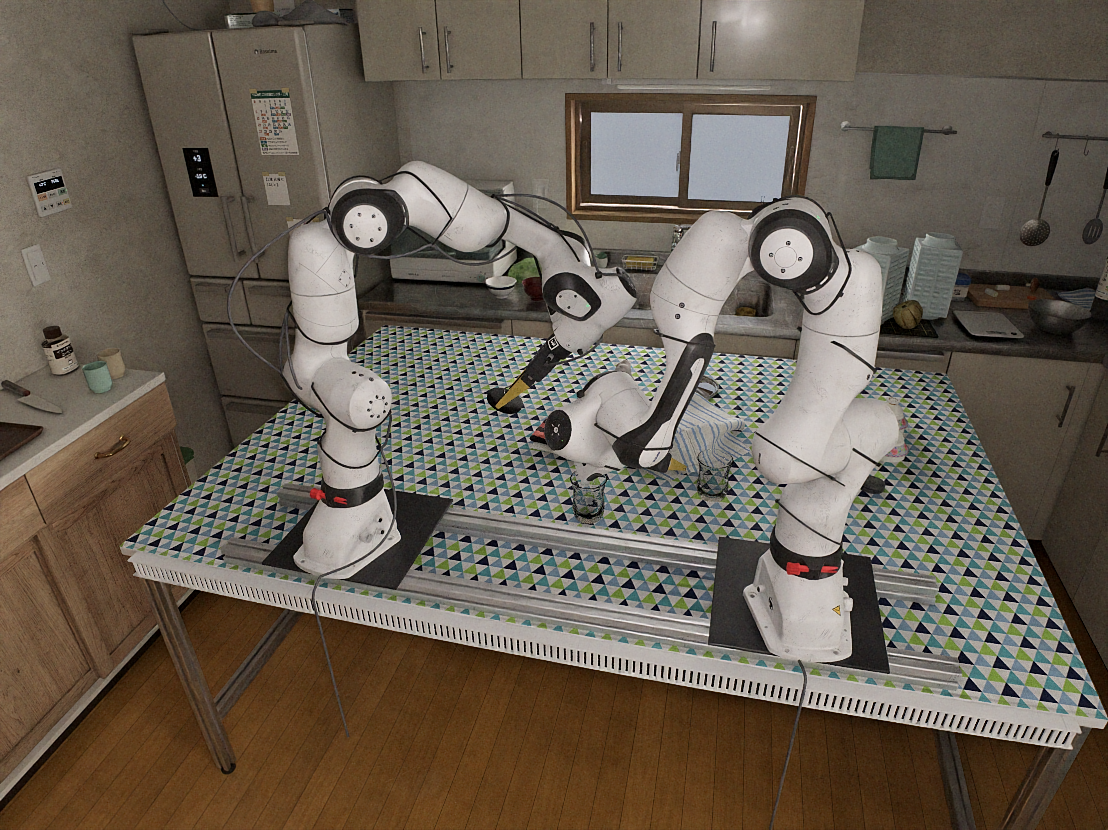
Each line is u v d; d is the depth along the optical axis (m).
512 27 2.410
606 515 1.607
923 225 2.734
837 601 1.182
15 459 1.769
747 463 1.778
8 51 2.030
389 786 1.891
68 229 2.313
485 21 2.420
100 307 2.476
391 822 1.801
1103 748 1.909
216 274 2.758
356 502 1.396
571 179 2.960
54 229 2.261
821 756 1.937
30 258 2.176
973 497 1.629
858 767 1.903
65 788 1.876
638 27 2.323
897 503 1.618
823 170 2.728
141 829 1.779
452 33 2.463
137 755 1.971
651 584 1.408
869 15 2.454
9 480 1.716
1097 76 2.369
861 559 1.386
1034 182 2.570
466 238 1.240
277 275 2.697
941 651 1.235
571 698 2.136
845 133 2.649
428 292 2.793
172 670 2.244
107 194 2.453
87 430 1.940
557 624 1.315
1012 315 2.479
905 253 2.312
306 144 2.424
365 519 1.408
